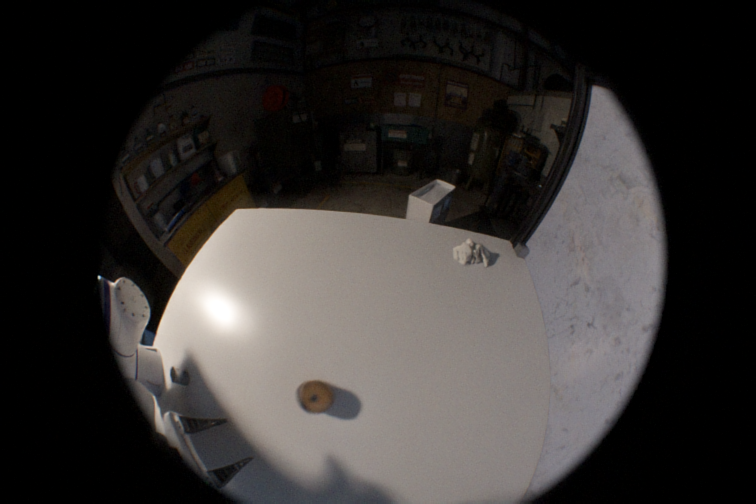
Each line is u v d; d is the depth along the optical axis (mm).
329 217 498
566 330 178
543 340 233
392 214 1963
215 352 196
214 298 284
